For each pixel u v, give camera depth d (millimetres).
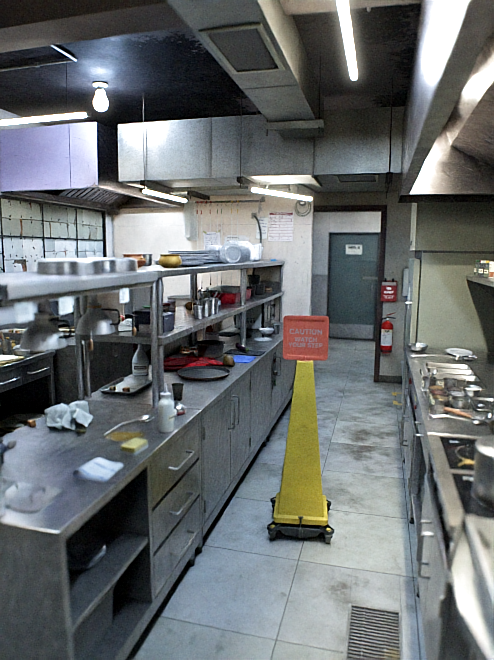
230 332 5001
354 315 9590
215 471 2842
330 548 2787
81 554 1817
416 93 2011
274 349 4306
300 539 2877
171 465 2204
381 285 6226
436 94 1295
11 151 4241
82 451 1993
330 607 2306
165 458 2135
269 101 2805
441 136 3412
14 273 2058
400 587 2446
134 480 1990
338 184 4878
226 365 3519
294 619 2228
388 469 3830
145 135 4007
